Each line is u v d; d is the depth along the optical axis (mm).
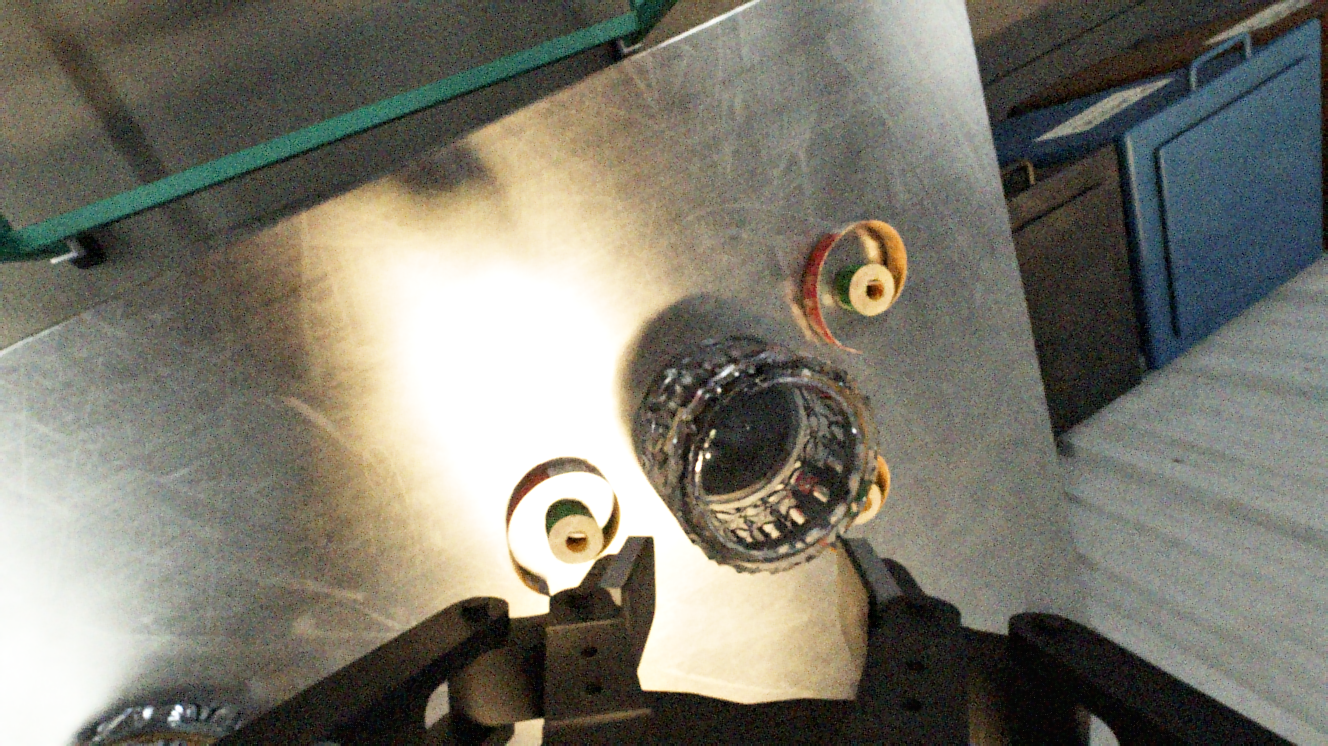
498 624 105
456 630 100
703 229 354
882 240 395
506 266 324
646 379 366
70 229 796
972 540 494
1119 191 816
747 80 341
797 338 393
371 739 80
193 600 316
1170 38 1314
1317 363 885
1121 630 656
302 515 323
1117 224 829
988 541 501
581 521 355
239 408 300
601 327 349
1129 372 913
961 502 479
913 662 77
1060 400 866
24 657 298
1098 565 751
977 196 411
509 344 335
